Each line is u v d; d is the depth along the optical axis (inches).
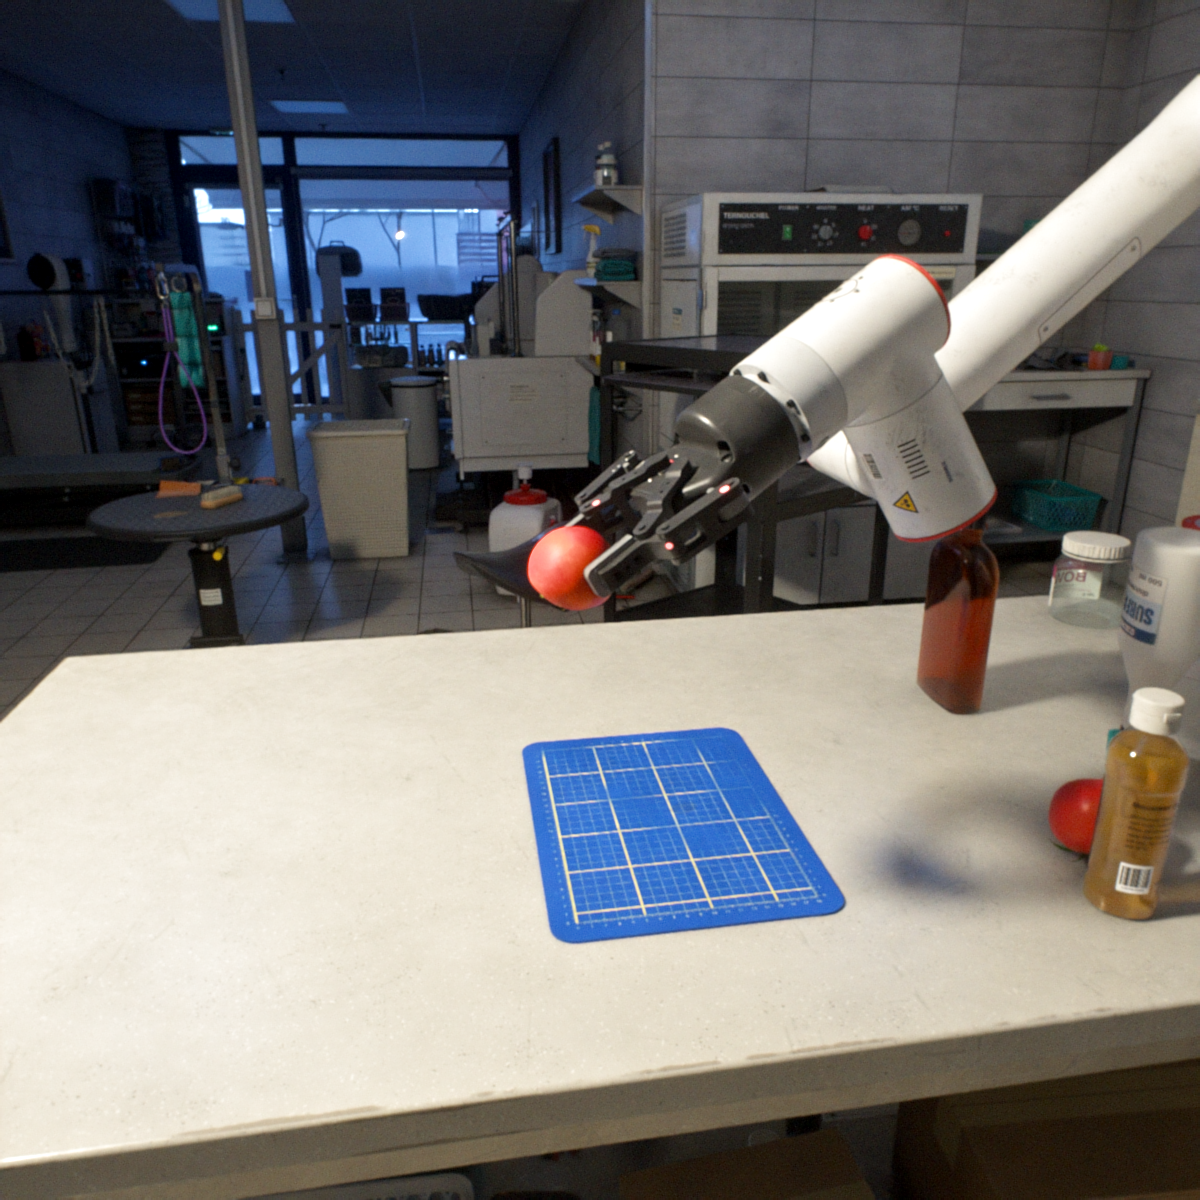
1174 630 29.30
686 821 31.29
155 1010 23.50
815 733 37.43
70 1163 19.70
